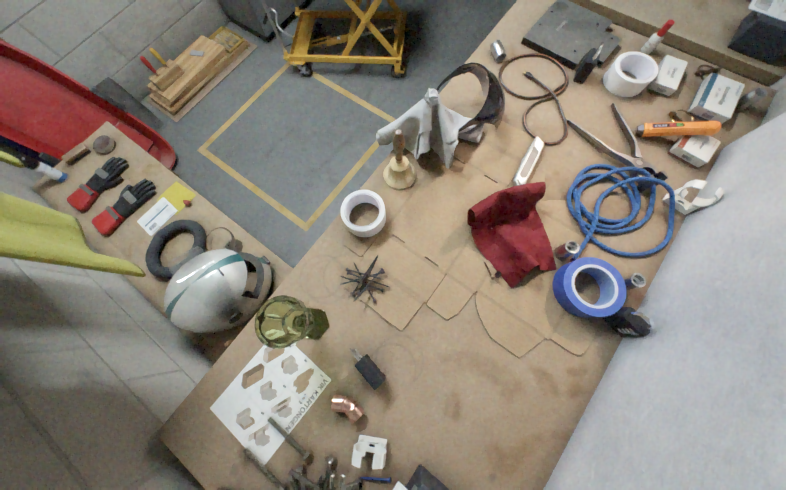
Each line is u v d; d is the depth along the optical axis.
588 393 0.556
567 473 0.492
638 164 0.655
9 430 0.470
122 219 1.220
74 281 0.922
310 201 1.708
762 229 0.452
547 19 0.804
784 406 0.301
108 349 0.766
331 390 0.584
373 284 0.637
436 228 0.666
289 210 1.699
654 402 0.432
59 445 0.498
